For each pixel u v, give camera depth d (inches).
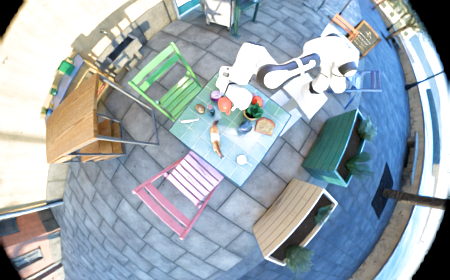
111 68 59.43
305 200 38.77
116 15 36.19
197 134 33.07
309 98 35.75
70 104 24.79
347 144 36.61
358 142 36.37
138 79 32.56
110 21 36.37
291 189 51.52
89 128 23.61
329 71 22.86
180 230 28.80
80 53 34.90
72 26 20.35
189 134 33.14
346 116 41.28
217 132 27.96
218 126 33.02
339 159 34.57
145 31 59.56
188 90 44.45
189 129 33.23
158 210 29.45
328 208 32.14
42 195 38.56
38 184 34.50
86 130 23.64
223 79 22.83
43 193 39.72
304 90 35.48
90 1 17.95
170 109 44.18
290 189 52.21
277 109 32.81
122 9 35.81
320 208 33.51
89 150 44.23
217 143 27.59
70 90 34.08
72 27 20.74
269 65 14.74
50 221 52.49
